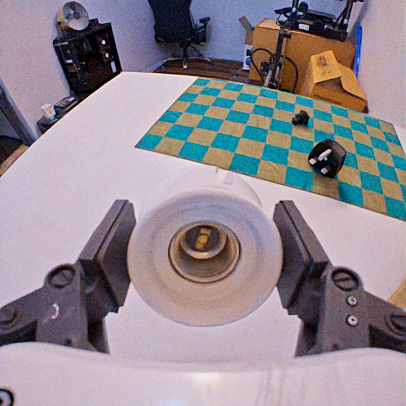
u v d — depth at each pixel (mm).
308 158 309
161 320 196
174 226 90
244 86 464
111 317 197
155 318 197
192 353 177
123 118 401
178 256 100
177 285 92
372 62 810
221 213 89
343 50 1035
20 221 266
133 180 304
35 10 1017
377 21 740
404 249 223
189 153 331
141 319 196
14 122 1315
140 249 81
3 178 321
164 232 89
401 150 337
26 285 212
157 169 315
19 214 274
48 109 1321
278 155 325
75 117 419
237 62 2813
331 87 836
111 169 319
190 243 120
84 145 358
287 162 316
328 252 231
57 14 1130
